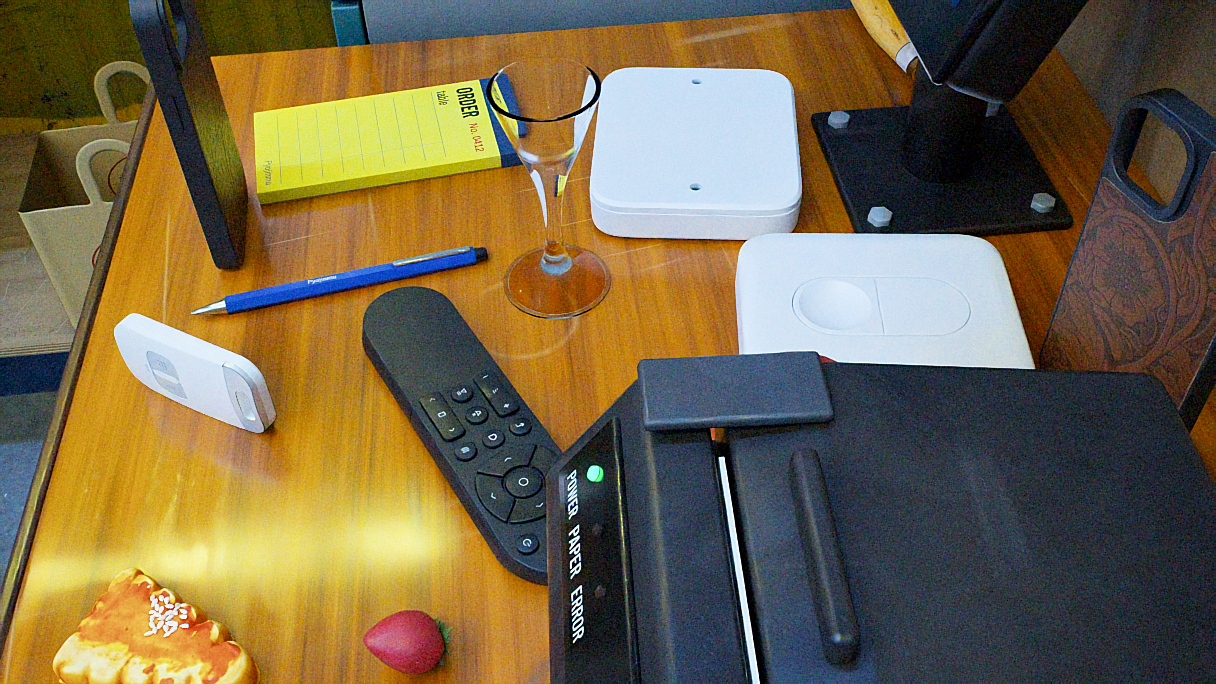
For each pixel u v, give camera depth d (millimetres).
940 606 295
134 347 506
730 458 335
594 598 321
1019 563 307
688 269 579
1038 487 326
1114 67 644
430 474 493
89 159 1321
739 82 648
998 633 291
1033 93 678
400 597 452
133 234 607
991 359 499
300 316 561
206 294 574
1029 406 348
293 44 1780
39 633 444
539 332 551
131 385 532
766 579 302
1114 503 325
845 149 633
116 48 1741
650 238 596
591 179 593
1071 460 335
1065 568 308
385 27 737
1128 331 458
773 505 317
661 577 303
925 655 285
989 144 633
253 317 562
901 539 309
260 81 703
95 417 519
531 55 717
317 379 533
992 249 549
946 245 550
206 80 557
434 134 647
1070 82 685
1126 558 312
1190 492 331
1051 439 340
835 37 724
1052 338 506
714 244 592
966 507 318
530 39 729
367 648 415
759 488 321
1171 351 439
